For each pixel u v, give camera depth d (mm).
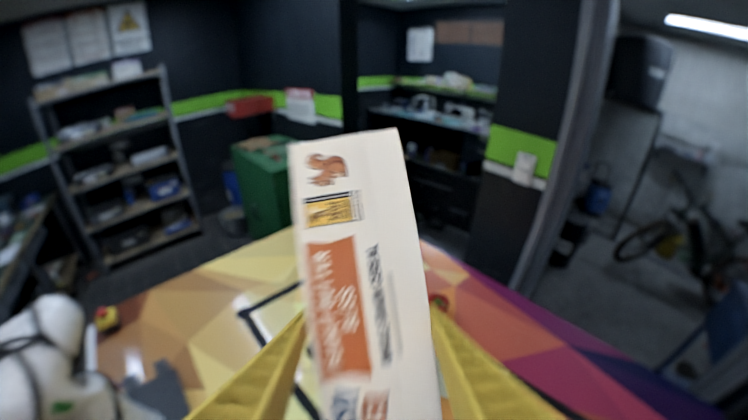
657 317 1537
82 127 1556
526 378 623
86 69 1597
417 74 3814
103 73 1531
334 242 143
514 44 757
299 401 605
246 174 1960
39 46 1241
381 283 138
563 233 2018
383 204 146
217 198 3028
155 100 2148
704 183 1872
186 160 2609
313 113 1809
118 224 2318
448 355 99
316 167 152
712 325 753
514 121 875
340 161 151
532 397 68
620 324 1560
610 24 642
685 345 926
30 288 1451
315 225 146
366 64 3620
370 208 145
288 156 1777
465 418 73
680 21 1241
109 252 2150
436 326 121
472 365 91
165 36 1943
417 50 3629
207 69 2358
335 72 1496
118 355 647
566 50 641
